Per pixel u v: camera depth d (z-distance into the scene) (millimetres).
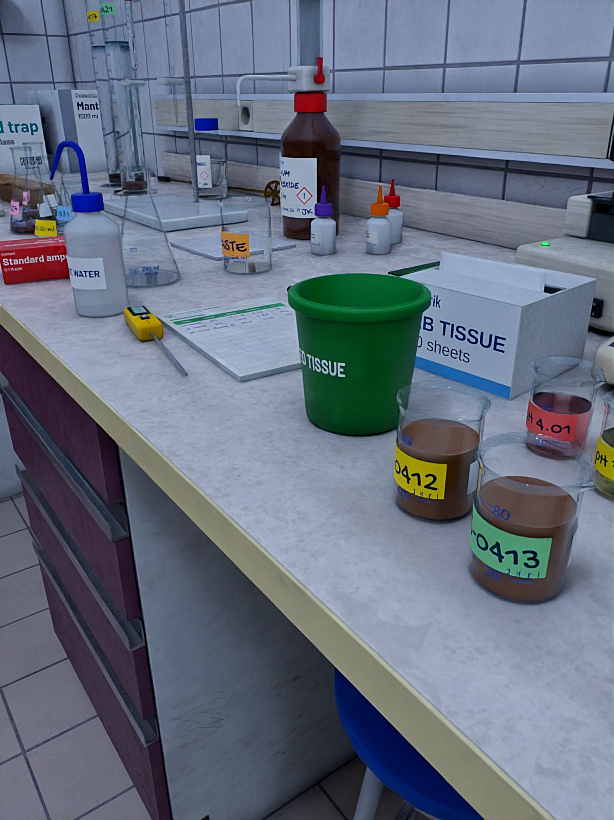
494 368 554
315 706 1130
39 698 1393
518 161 1041
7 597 1673
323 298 527
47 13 2363
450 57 1095
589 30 901
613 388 573
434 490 385
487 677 293
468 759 266
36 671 1460
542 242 754
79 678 1300
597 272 673
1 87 2360
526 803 244
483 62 1048
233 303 791
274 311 761
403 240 1142
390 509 410
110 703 1088
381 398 482
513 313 525
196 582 877
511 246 1073
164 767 973
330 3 1289
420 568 360
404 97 1137
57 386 820
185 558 852
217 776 1042
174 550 838
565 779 249
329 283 526
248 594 942
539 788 246
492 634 316
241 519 402
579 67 925
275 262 1004
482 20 1029
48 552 1213
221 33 1617
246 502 419
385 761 594
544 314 546
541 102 936
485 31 1030
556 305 555
